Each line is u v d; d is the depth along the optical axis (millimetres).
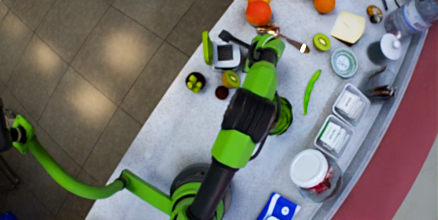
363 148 604
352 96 581
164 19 1595
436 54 492
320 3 613
